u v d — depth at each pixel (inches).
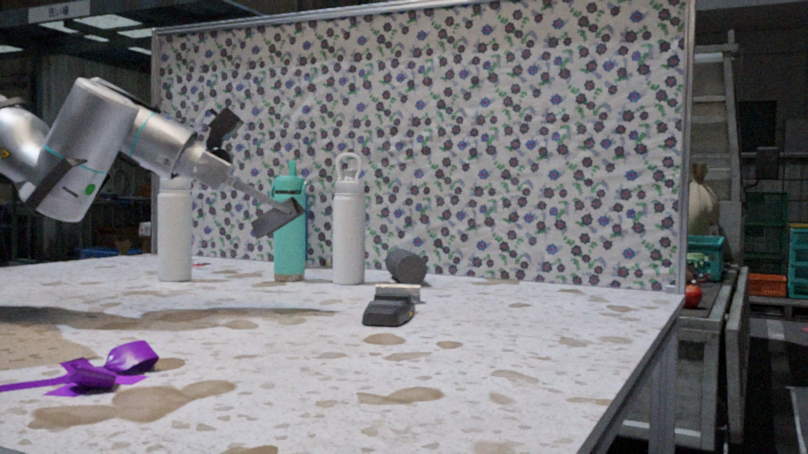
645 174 62.74
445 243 71.48
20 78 285.30
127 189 327.23
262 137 81.16
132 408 27.16
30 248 286.11
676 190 61.65
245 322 44.81
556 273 66.56
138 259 81.32
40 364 33.47
